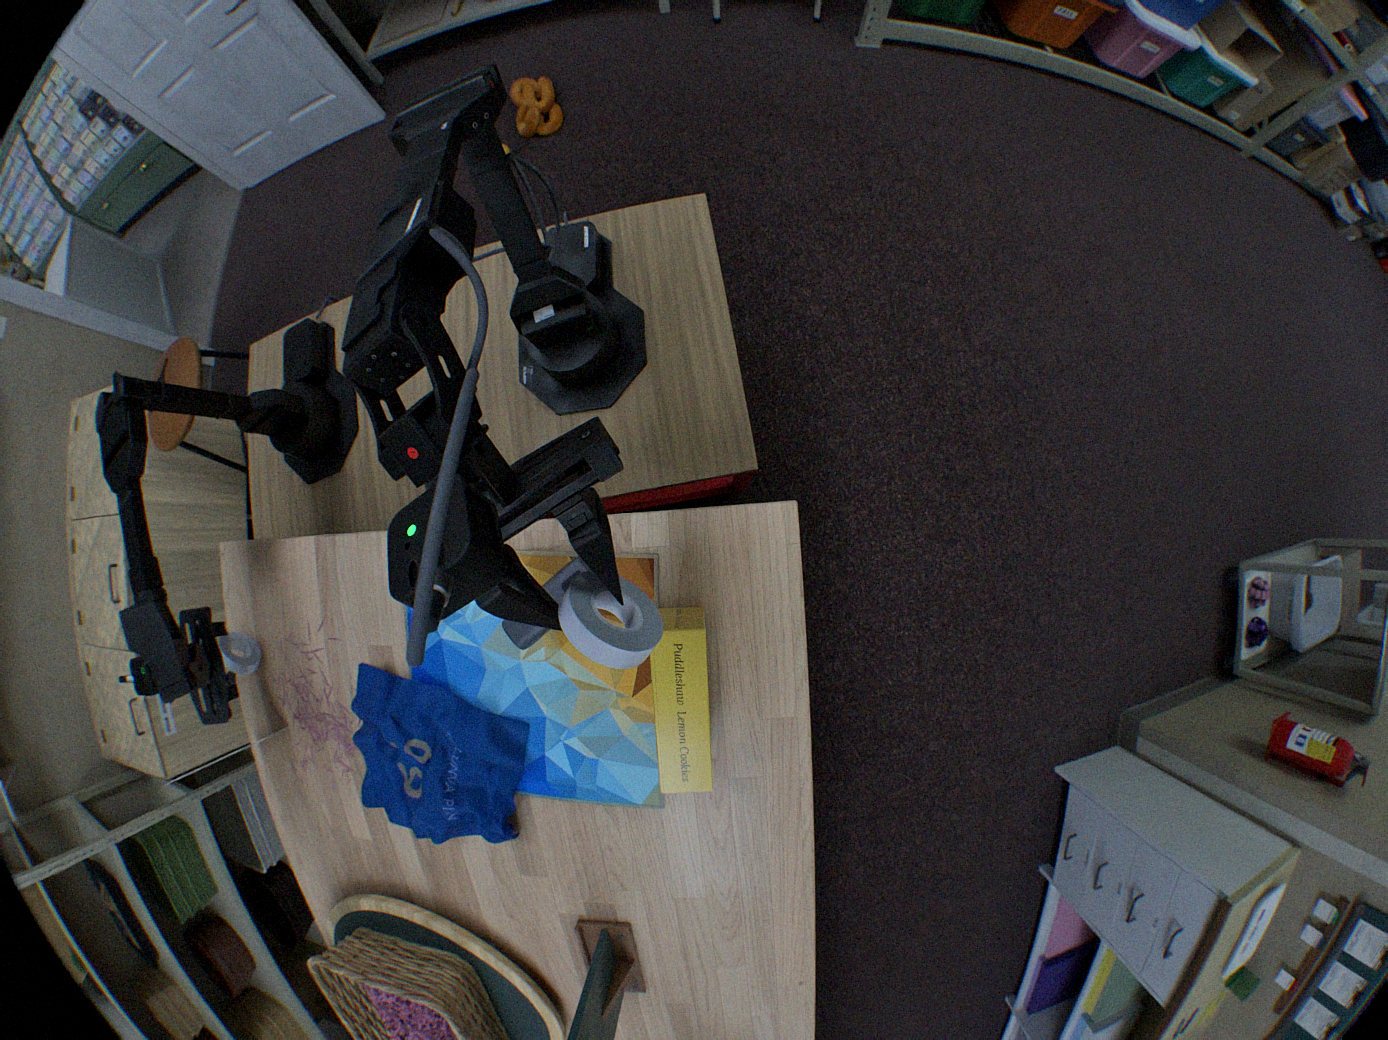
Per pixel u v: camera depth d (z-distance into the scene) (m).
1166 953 0.645
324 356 0.717
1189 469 1.456
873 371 1.459
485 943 0.495
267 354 0.736
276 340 0.737
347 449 0.722
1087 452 1.455
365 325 0.206
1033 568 1.441
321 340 0.710
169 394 0.381
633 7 1.515
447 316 0.738
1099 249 1.483
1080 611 1.436
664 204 0.745
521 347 0.727
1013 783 1.414
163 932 0.568
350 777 0.528
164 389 0.371
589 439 0.265
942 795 1.413
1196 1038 0.490
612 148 1.485
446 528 0.179
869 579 1.438
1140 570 1.441
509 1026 0.473
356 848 0.523
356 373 0.213
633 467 0.730
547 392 0.725
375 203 1.479
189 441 1.084
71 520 0.708
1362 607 1.434
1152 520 1.448
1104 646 1.432
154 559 0.318
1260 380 1.473
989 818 1.409
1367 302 1.515
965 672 1.429
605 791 0.528
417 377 0.734
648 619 0.343
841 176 1.483
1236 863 0.629
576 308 0.596
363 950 0.425
